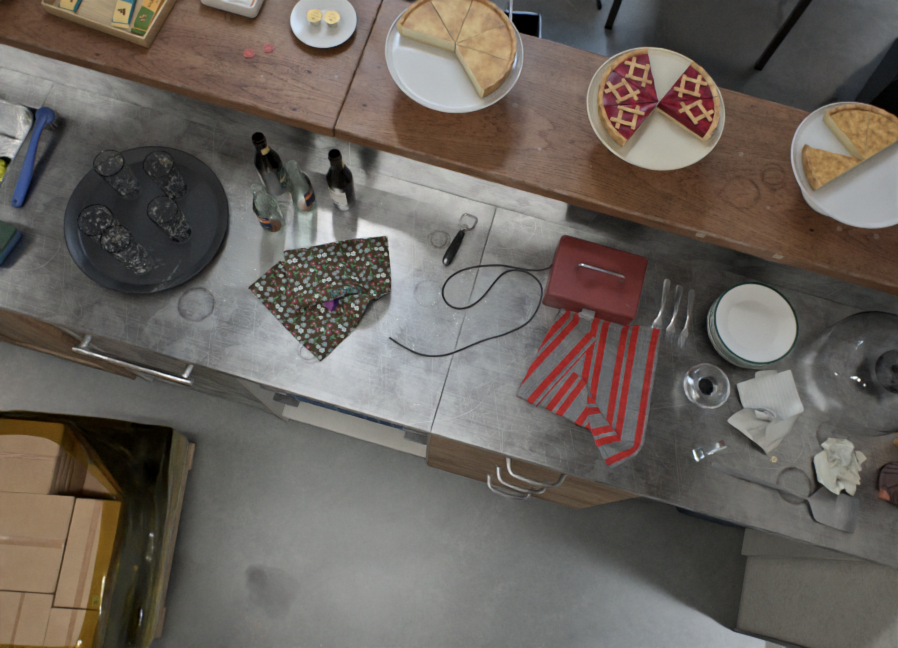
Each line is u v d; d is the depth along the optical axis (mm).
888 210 1435
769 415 1522
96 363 2209
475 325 1625
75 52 1558
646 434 1577
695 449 1570
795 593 2053
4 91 1723
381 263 1634
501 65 1446
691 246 1630
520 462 1676
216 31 1592
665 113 1463
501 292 1650
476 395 1581
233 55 1577
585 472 1547
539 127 1568
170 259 1625
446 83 1462
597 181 1540
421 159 1557
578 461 1553
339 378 1575
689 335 1645
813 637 1904
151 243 1633
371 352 1595
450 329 1619
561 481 1623
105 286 1581
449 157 1537
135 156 1681
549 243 1690
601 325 1638
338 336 1591
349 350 1593
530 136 1561
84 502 1915
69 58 1569
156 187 1672
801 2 2589
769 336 1607
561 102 1589
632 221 1557
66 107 1720
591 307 1577
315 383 1569
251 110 1562
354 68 1585
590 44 2943
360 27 1614
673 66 1502
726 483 1556
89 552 1881
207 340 1582
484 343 1614
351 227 1674
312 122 1543
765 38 2997
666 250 1681
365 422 2352
